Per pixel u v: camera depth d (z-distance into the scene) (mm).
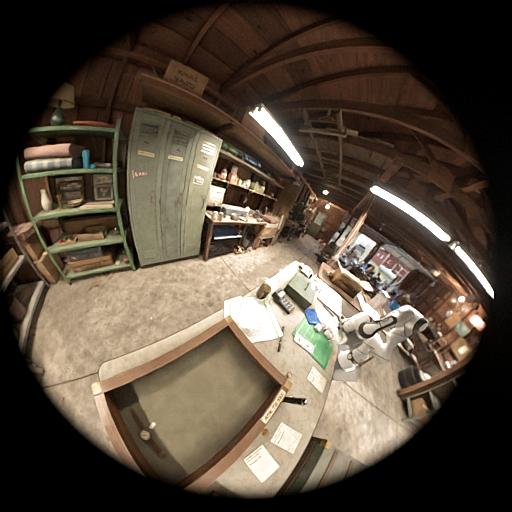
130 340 560
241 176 2008
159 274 1262
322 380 321
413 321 245
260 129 1055
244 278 1831
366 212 1226
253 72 427
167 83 285
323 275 1345
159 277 1228
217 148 1001
